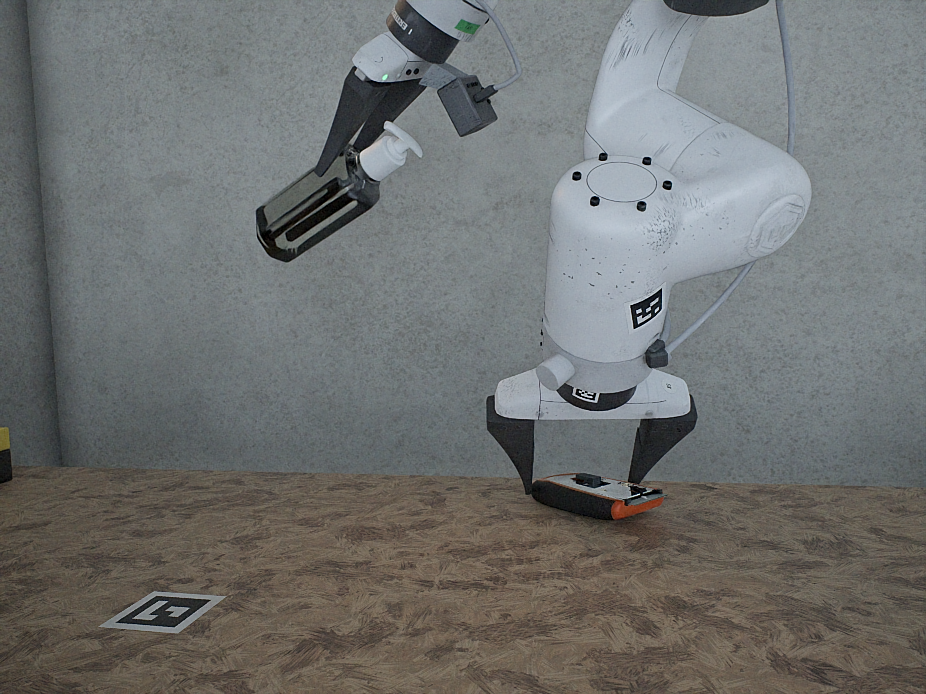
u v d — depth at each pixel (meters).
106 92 1.038
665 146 0.447
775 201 0.422
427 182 0.947
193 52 1.004
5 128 1.017
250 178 1.001
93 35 1.035
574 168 0.427
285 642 0.396
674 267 0.422
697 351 0.891
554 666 0.363
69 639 0.408
